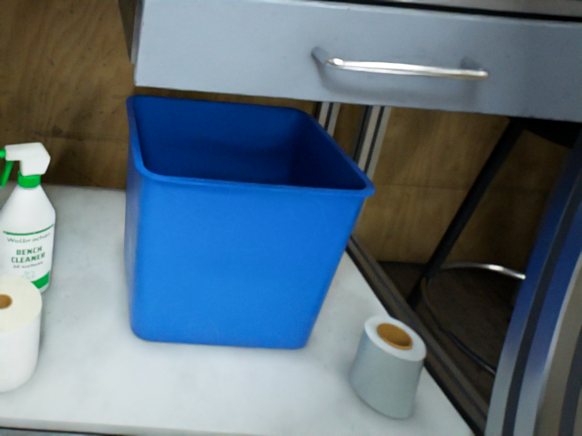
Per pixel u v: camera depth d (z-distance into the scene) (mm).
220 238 768
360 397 778
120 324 869
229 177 1036
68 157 1352
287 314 817
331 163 871
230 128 1013
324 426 731
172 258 781
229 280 794
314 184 916
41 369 776
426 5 550
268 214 754
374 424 744
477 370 1157
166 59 498
